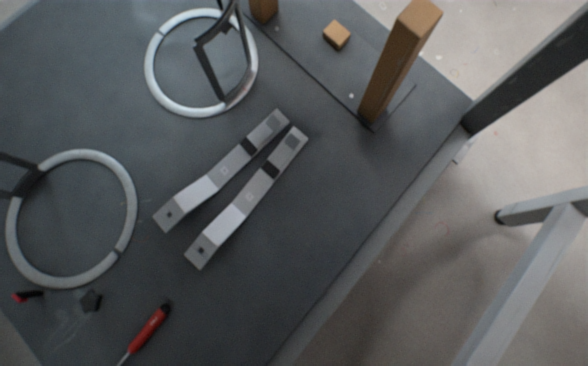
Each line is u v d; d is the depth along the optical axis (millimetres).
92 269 481
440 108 553
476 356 460
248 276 484
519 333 668
